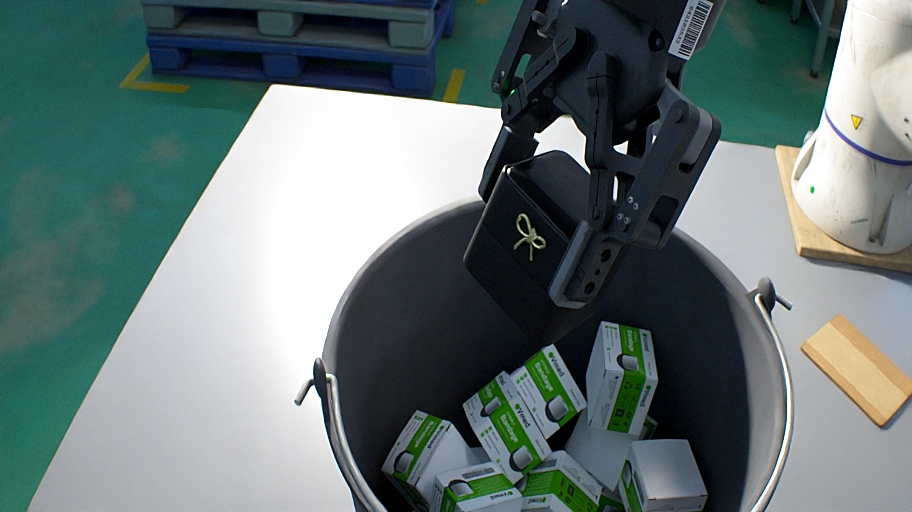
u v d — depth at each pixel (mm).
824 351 833
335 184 1044
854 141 902
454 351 629
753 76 3036
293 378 808
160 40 2892
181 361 819
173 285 902
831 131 938
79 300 2088
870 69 850
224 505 696
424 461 547
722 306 523
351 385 507
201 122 2737
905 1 800
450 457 560
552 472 563
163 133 2688
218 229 976
